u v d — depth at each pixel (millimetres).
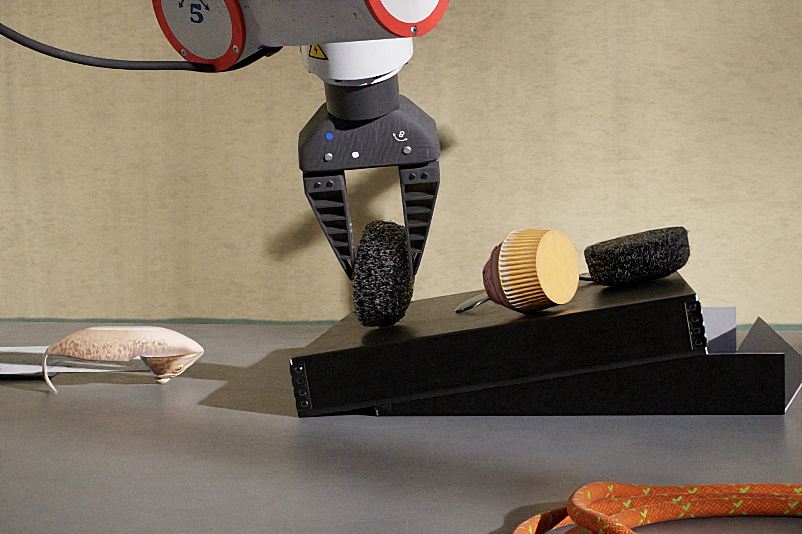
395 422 1259
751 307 1973
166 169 2140
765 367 1258
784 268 1961
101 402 1386
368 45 1249
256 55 1191
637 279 1402
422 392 1279
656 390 1266
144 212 2151
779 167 1956
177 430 1240
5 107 2189
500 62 2028
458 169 2048
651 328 1261
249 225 2118
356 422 1262
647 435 1184
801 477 1027
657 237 1395
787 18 1944
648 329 1261
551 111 2016
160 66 1136
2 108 2190
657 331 1261
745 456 1098
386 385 1281
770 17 1948
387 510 954
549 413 1275
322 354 1285
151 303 2156
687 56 1974
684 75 1976
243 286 2124
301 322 2109
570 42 2006
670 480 1025
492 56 2030
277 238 2110
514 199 2034
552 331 1268
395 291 1378
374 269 1367
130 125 2149
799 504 914
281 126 2100
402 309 1408
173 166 2138
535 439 1175
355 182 2081
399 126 1305
